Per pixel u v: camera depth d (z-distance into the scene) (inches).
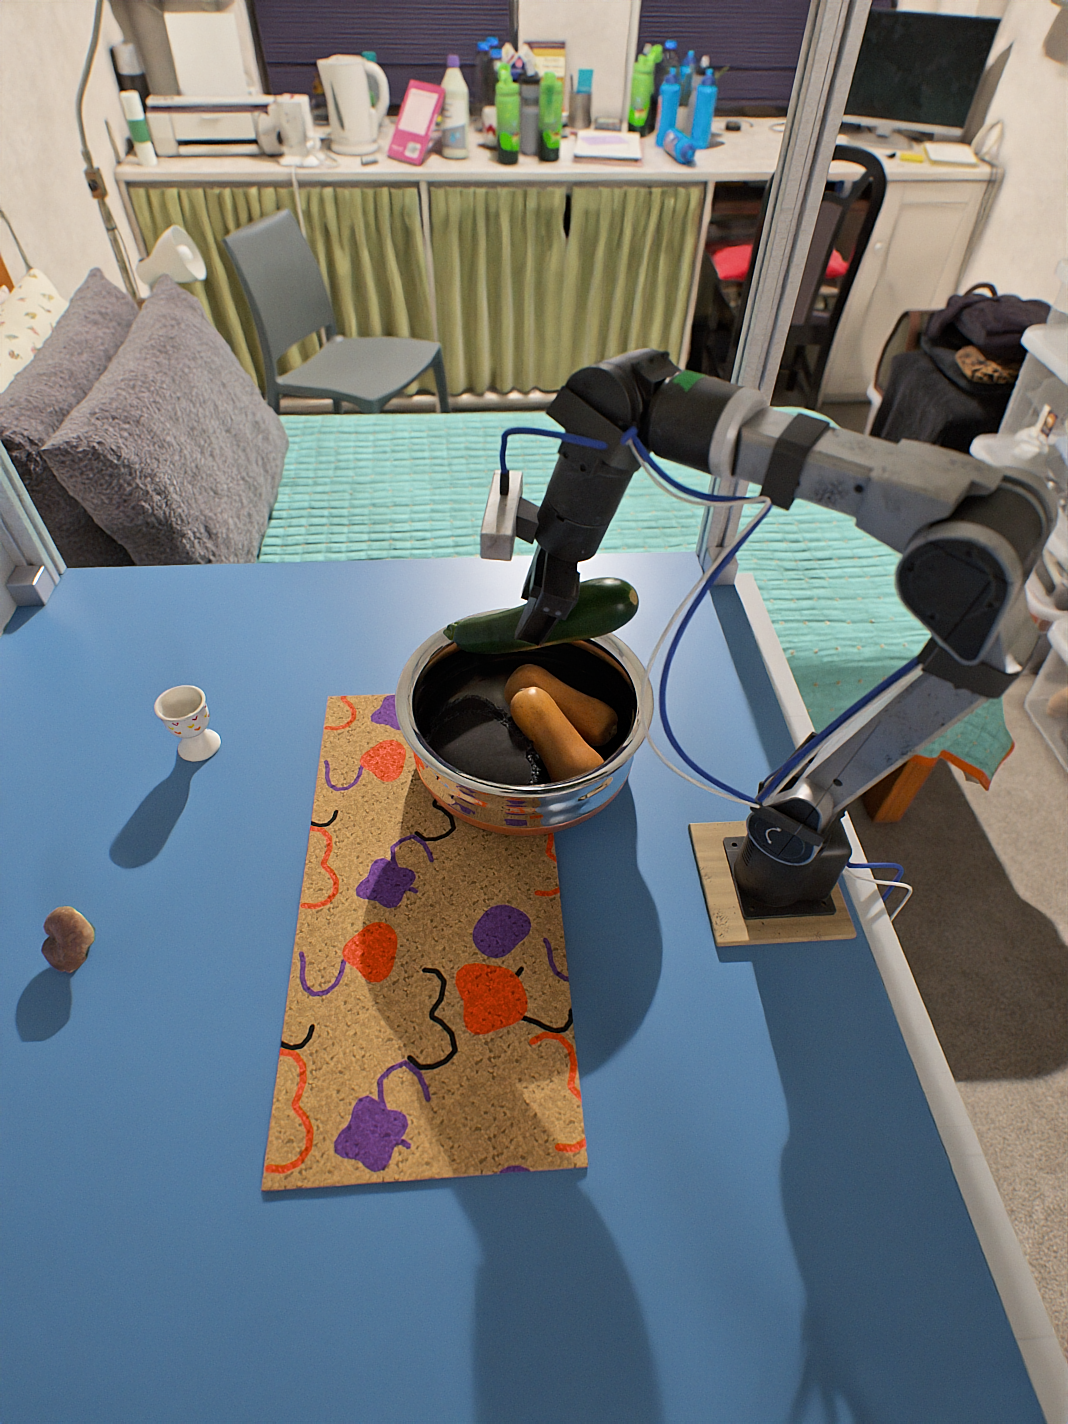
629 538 66.52
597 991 28.12
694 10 110.99
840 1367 21.40
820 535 67.75
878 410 105.23
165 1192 23.79
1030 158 101.31
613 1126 25.23
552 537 24.77
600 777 28.86
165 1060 26.29
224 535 57.41
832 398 130.19
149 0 100.62
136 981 28.03
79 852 31.42
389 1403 20.74
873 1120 25.50
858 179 95.91
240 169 99.55
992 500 17.80
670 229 108.61
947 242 112.34
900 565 18.06
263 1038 26.82
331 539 65.62
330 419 78.90
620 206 105.25
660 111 106.88
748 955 29.12
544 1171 24.36
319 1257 22.80
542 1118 25.20
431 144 108.08
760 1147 24.91
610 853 31.87
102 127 96.13
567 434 21.03
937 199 108.01
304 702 36.93
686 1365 21.37
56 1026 26.95
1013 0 103.06
